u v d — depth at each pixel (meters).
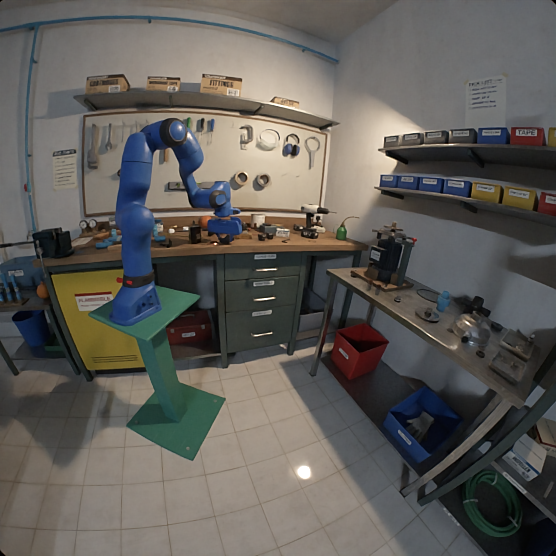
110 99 0.891
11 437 0.499
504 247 0.646
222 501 0.621
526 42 0.277
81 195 1.158
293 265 1.336
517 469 0.292
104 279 0.929
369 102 1.227
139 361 1.171
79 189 1.135
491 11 0.315
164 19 0.807
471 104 0.620
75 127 0.948
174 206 1.476
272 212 1.818
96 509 0.428
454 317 0.734
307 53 1.320
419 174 1.022
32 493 0.347
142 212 0.555
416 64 0.797
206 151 1.409
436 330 0.643
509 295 0.634
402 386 1.122
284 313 1.450
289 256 1.302
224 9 0.936
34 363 1.001
